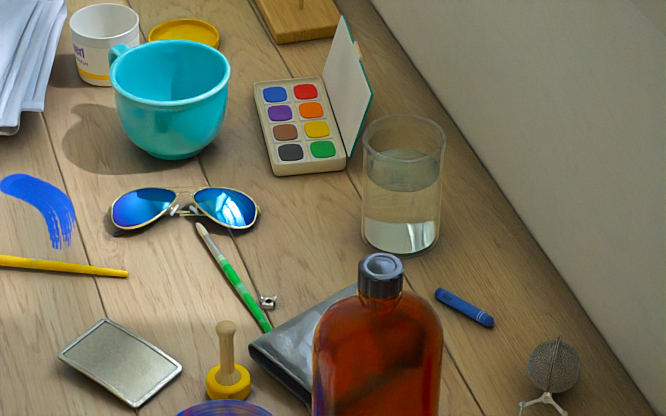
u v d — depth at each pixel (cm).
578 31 124.4
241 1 175.2
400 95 160.0
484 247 140.0
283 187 146.9
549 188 136.3
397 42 168.6
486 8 142.6
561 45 128.1
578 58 125.4
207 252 138.9
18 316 131.7
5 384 125.0
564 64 128.3
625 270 124.3
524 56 136.1
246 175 148.4
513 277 136.7
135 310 132.5
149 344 127.3
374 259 104.8
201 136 147.1
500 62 141.8
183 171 148.8
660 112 113.5
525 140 139.5
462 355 128.5
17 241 139.8
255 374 126.3
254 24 171.2
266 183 147.4
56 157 150.5
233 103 158.4
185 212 142.8
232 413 119.9
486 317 130.9
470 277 136.6
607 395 124.9
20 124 154.9
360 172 149.1
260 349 125.3
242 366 124.9
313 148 149.9
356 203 145.1
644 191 118.4
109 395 124.1
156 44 151.5
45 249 139.0
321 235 141.1
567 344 123.3
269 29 170.0
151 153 150.6
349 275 136.6
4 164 149.3
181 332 130.3
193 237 140.6
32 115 156.2
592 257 130.1
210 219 142.8
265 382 125.6
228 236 140.8
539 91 134.4
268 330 129.8
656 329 120.9
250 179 147.9
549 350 122.3
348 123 149.3
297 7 171.1
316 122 153.4
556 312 133.0
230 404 119.9
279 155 148.8
